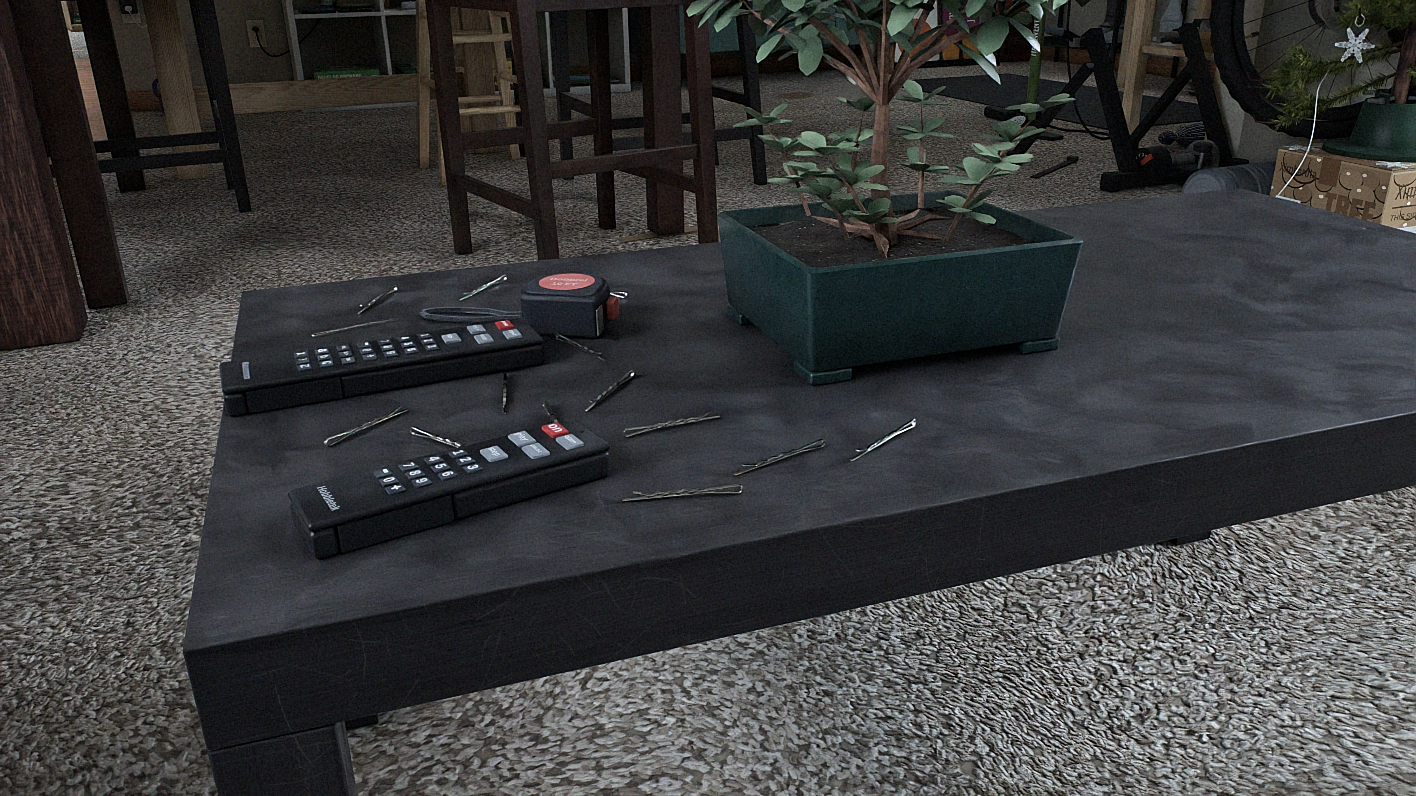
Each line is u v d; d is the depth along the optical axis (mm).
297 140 3937
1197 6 5036
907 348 664
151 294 2208
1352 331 730
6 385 1757
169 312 2097
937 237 699
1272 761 921
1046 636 1089
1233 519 589
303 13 4458
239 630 428
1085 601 1146
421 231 2663
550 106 4666
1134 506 560
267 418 620
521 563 472
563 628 471
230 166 2829
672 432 595
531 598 460
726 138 3020
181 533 1305
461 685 464
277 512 517
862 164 773
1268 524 1290
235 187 2851
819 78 5470
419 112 3329
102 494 1401
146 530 1313
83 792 906
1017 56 6066
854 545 508
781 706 996
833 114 4344
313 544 471
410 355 658
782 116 4313
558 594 464
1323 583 1171
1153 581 1179
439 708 999
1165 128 3923
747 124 746
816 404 628
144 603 1166
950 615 1125
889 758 931
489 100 3414
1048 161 3380
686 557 479
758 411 620
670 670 1047
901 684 1023
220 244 2572
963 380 659
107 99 3029
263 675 432
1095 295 811
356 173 3352
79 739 967
